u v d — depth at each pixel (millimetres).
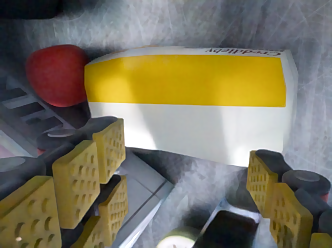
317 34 223
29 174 57
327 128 247
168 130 234
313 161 264
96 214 97
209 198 334
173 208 366
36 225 51
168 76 215
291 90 194
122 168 320
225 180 315
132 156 341
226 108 205
